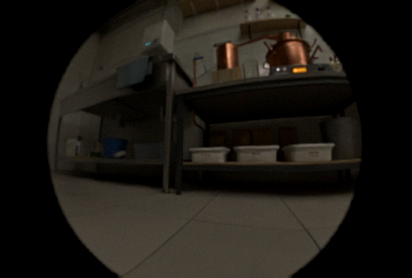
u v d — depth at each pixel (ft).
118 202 1.872
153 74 2.926
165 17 6.182
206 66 4.985
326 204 1.628
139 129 5.618
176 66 3.159
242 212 1.600
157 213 1.552
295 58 2.418
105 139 4.042
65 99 4.329
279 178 3.783
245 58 4.540
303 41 2.430
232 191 2.799
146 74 2.844
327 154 2.014
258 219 1.375
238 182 4.029
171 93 2.768
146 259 0.743
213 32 5.118
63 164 6.256
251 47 4.520
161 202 1.996
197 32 5.368
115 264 0.642
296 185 3.239
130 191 2.641
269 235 1.034
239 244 0.935
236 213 1.573
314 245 0.790
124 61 6.647
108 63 7.153
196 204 1.931
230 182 4.039
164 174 2.572
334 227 0.960
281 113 3.699
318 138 3.559
